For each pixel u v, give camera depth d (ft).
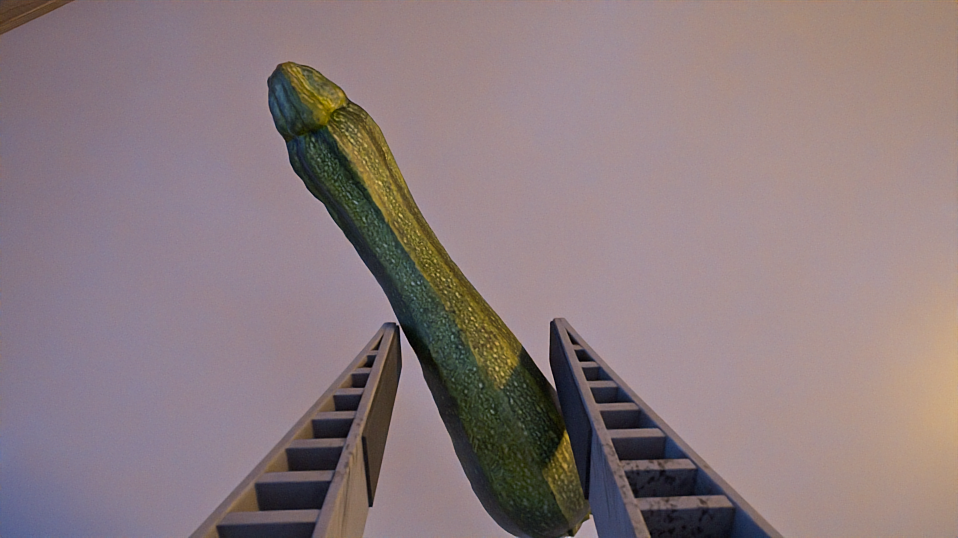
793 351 0.985
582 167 1.248
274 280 1.038
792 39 1.594
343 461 0.379
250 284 1.031
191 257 1.063
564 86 1.425
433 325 0.582
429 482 0.831
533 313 1.014
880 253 1.127
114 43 1.470
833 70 1.508
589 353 0.531
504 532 0.794
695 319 1.018
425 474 0.838
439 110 1.351
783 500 0.833
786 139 1.330
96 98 1.334
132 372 0.920
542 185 1.210
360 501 0.404
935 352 0.994
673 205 1.188
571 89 1.418
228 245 1.084
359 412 0.437
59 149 1.226
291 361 0.941
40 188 1.156
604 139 1.308
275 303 1.009
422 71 1.443
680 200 1.197
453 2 1.652
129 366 0.926
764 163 1.277
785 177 1.251
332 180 0.606
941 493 0.847
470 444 0.549
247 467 0.835
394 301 0.614
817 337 1.004
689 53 1.534
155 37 1.493
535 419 0.545
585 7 1.660
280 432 0.869
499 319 0.607
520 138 1.300
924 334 1.016
